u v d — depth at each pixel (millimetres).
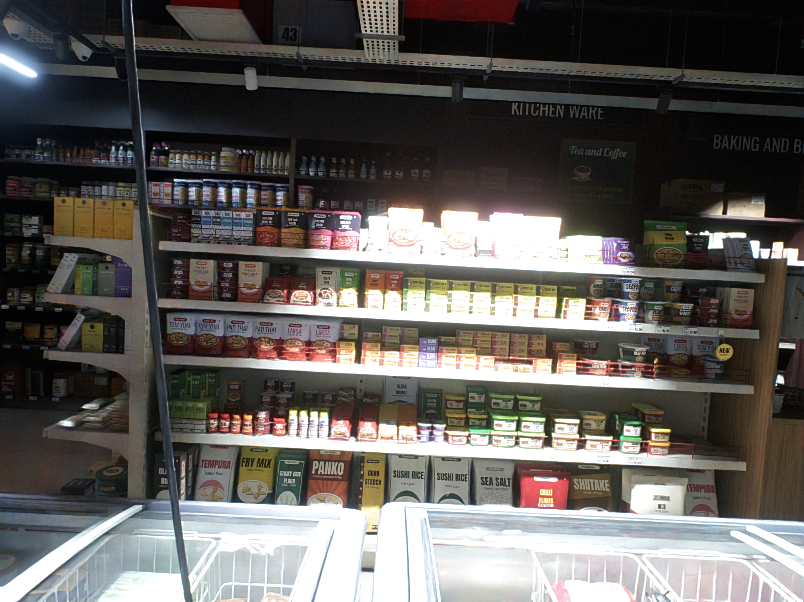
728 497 2716
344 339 2591
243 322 2530
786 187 5048
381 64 3745
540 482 2534
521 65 3661
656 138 5010
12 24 3348
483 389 2704
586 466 2679
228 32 3562
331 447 2507
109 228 2422
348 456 2677
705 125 4809
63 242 2407
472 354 2525
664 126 5003
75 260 2429
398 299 2513
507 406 2647
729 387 2502
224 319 2534
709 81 3745
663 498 2527
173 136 4757
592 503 2591
